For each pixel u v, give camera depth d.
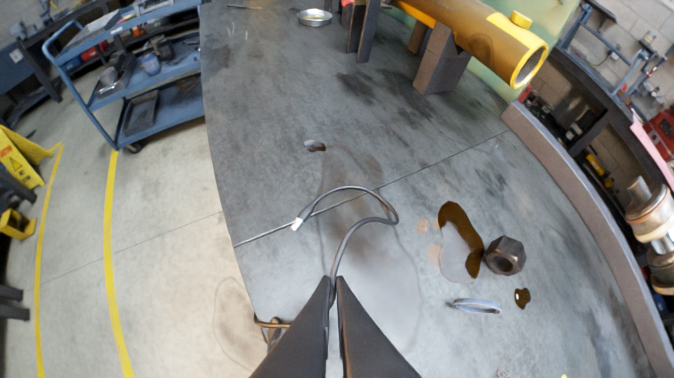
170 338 0.710
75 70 1.435
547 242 0.291
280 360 0.058
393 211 0.268
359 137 0.353
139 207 1.007
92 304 0.656
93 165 1.077
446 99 0.453
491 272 0.257
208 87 0.384
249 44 0.492
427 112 0.415
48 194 0.861
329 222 0.270
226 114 0.348
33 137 1.066
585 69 0.896
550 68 1.698
